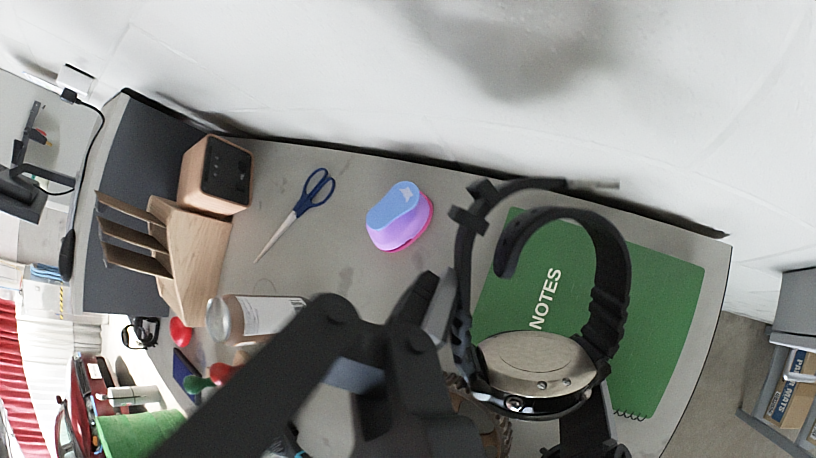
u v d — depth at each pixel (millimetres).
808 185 58
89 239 344
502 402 86
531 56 122
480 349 113
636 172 184
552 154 220
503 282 267
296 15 138
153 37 176
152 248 345
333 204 378
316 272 369
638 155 164
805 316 96
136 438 1309
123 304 421
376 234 307
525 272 261
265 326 271
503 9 100
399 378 55
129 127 378
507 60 133
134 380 2526
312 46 170
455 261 106
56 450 1238
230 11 138
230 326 238
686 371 180
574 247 246
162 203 385
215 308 251
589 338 104
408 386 55
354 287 343
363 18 132
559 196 271
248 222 445
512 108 177
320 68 199
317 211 387
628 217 238
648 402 183
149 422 1551
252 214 444
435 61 155
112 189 375
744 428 473
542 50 115
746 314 579
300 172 415
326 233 374
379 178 357
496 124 211
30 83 400
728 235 188
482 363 105
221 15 143
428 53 149
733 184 121
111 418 1280
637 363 199
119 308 413
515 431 239
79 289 327
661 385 182
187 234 387
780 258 147
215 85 280
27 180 322
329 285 357
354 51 167
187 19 147
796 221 90
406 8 117
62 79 242
